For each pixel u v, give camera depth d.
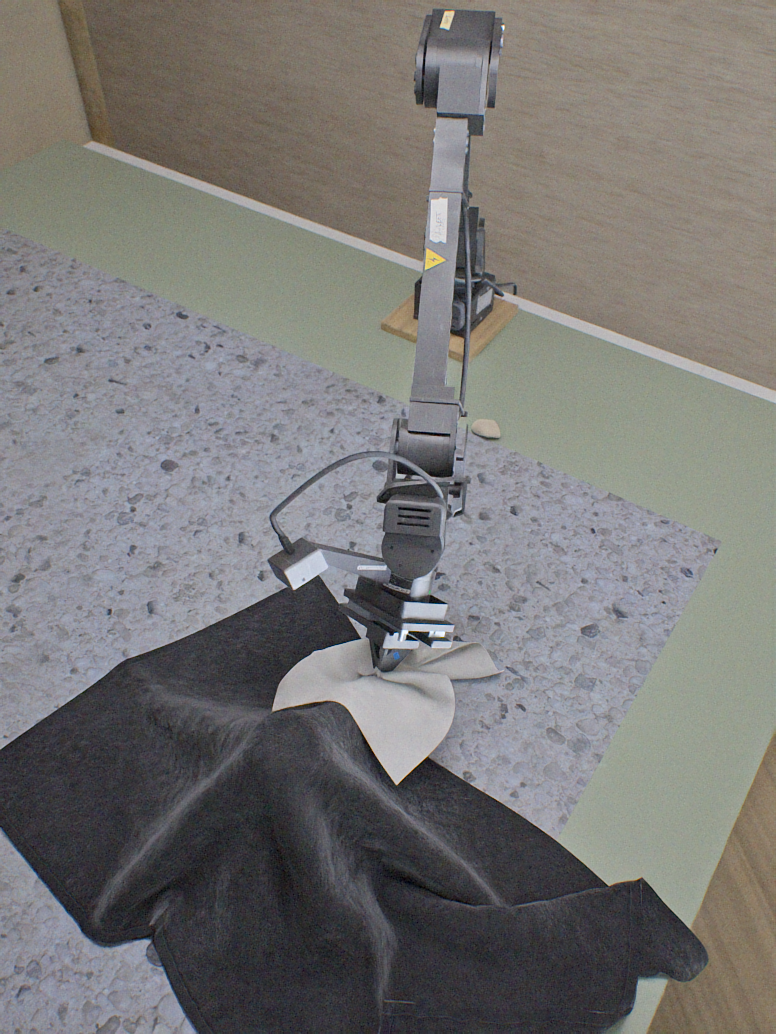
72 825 0.922
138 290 1.547
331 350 1.441
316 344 1.451
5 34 2.460
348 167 2.352
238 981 0.822
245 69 2.335
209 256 1.619
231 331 1.471
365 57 2.118
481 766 0.968
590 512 1.209
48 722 1.000
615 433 1.313
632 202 1.980
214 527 1.193
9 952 0.846
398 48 2.056
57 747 0.980
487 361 1.422
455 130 0.936
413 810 0.903
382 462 1.272
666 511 1.212
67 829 0.919
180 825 0.836
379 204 2.373
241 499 1.226
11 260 1.608
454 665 1.038
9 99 2.549
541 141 2.007
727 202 1.865
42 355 1.431
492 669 1.023
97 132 2.810
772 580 1.135
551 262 2.193
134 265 1.600
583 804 0.942
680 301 2.068
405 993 0.818
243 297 1.536
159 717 0.968
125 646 1.070
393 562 0.859
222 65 2.369
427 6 1.955
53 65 2.623
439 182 0.933
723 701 1.022
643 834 0.921
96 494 1.233
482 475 1.255
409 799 0.911
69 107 2.727
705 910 1.585
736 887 1.611
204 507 1.217
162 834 0.852
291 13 2.154
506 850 0.904
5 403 1.356
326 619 1.090
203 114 2.516
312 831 0.804
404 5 1.982
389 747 0.893
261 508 1.215
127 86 2.611
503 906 0.838
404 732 0.910
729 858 1.645
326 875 0.805
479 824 0.921
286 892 0.833
